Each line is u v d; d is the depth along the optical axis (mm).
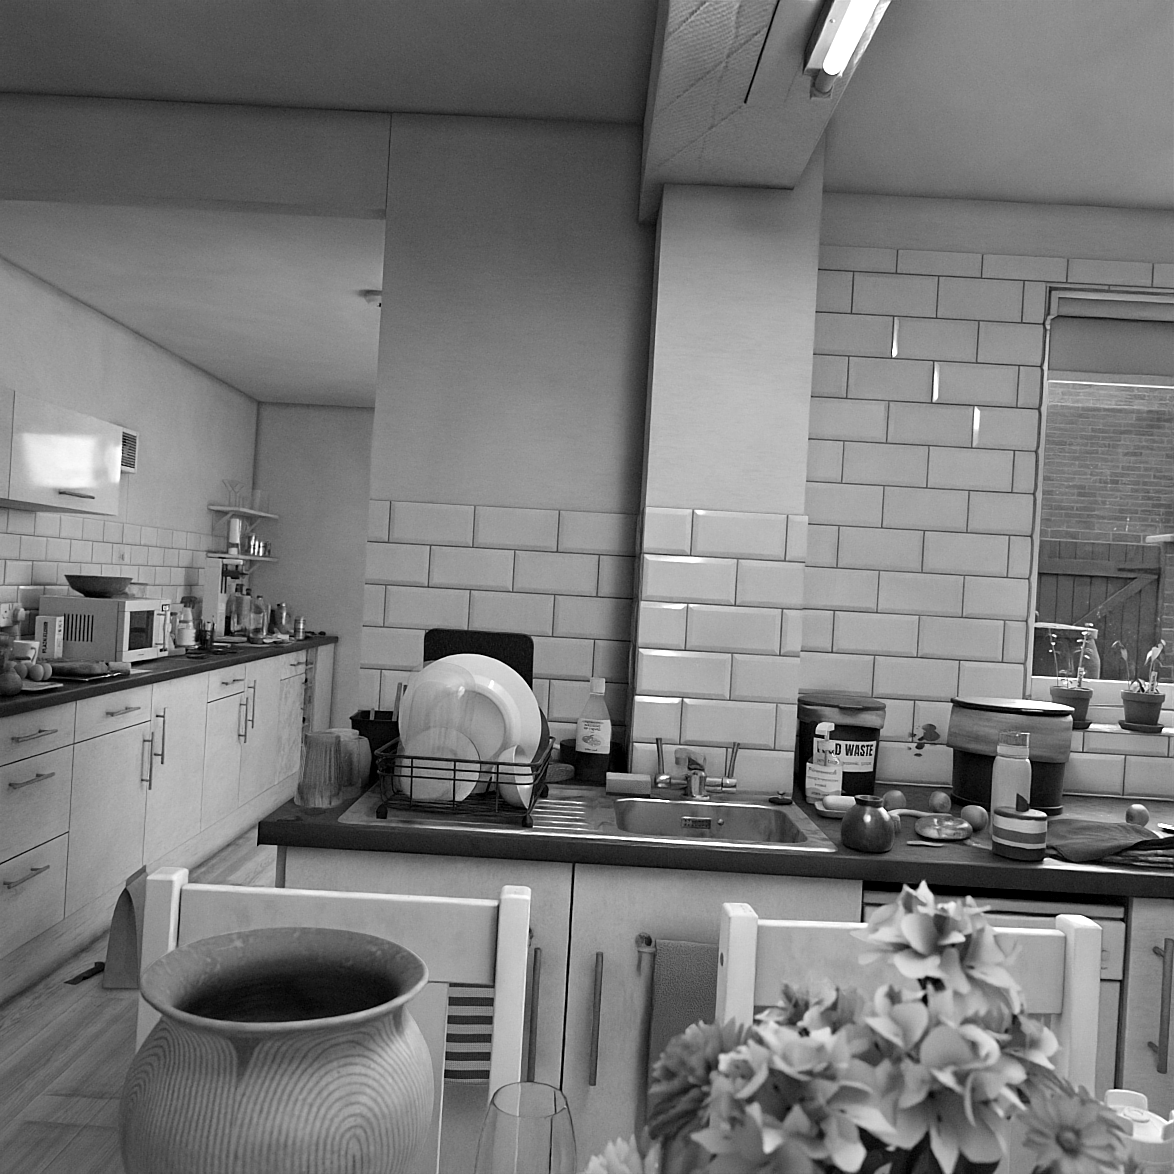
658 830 2109
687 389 2218
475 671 1919
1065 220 2464
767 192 2216
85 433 3913
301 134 2481
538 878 1771
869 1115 430
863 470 2461
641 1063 1769
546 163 2476
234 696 4976
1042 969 1138
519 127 2476
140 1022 1113
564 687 2467
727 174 2150
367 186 2480
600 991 1732
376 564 2472
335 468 6921
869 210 2468
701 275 2217
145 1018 1113
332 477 6921
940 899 1776
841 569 2464
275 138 2482
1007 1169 1135
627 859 1749
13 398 3418
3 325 3932
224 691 4833
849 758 2245
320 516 6922
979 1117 442
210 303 4393
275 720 5668
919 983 558
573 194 2475
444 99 2398
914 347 2459
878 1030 452
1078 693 2445
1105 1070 1769
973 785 2218
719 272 2217
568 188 2475
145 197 2494
